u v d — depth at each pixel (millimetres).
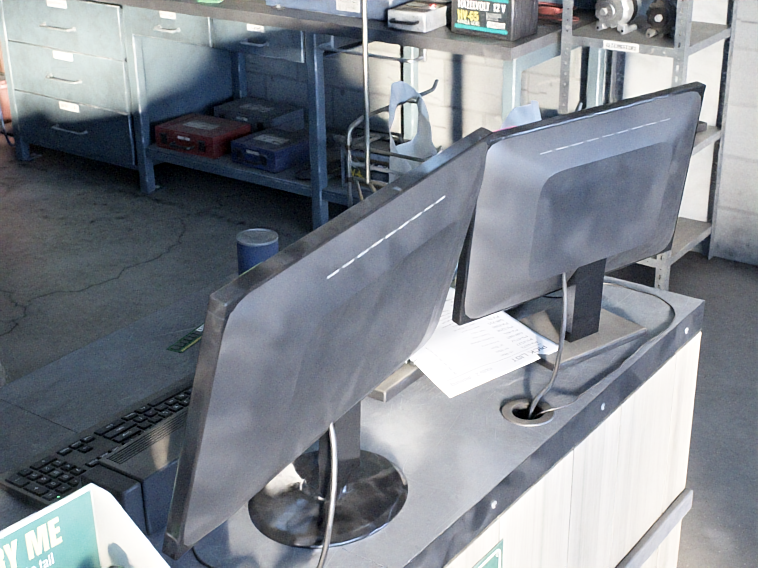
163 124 5395
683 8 3974
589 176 1700
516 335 1856
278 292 1135
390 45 5307
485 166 1601
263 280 1117
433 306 1522
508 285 1712
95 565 1293
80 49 5415
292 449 1298
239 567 1372
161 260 4787
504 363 1785
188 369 1810
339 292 1226
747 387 3774
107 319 4302
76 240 4997
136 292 4511
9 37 5685
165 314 1986
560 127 1659
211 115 5784
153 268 4715
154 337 1909
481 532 1517
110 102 5416
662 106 1770
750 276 4548
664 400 1950
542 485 1630
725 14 4363
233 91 5864
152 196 5468
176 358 1843
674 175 1836
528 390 1734
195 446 1155
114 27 5234
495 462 1562
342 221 1242
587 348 1819
